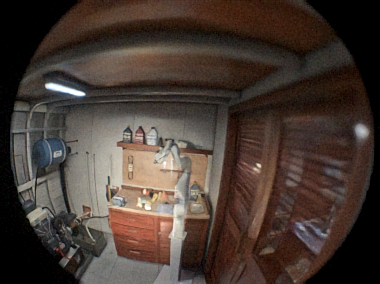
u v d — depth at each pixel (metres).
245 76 0.807
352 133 0.298
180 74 0.858
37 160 1.178
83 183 2.046
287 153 0.689
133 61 0.639
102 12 0.251
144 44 0.404
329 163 0.398
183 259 1.666
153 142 1.928
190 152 1.891
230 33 0.397
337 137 0.378
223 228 1.487
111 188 2.010
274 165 0.780
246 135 1.233
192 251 1.653
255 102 0.880
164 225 1.604
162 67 0.742
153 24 0.357
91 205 2.056
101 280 1.091
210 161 2.105
